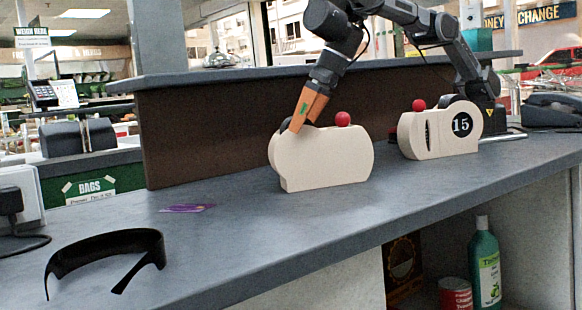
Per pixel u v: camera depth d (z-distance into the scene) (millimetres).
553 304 1119
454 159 1034
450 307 1064
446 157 1068
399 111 1515
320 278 599
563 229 1075
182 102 1069
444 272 1346
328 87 926
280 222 686
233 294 500
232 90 1146
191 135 1085
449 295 1060
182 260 567
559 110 1339
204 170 1108
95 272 557
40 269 589
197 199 900
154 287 493
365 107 1422
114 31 8778
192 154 1089
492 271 1135
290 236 616
